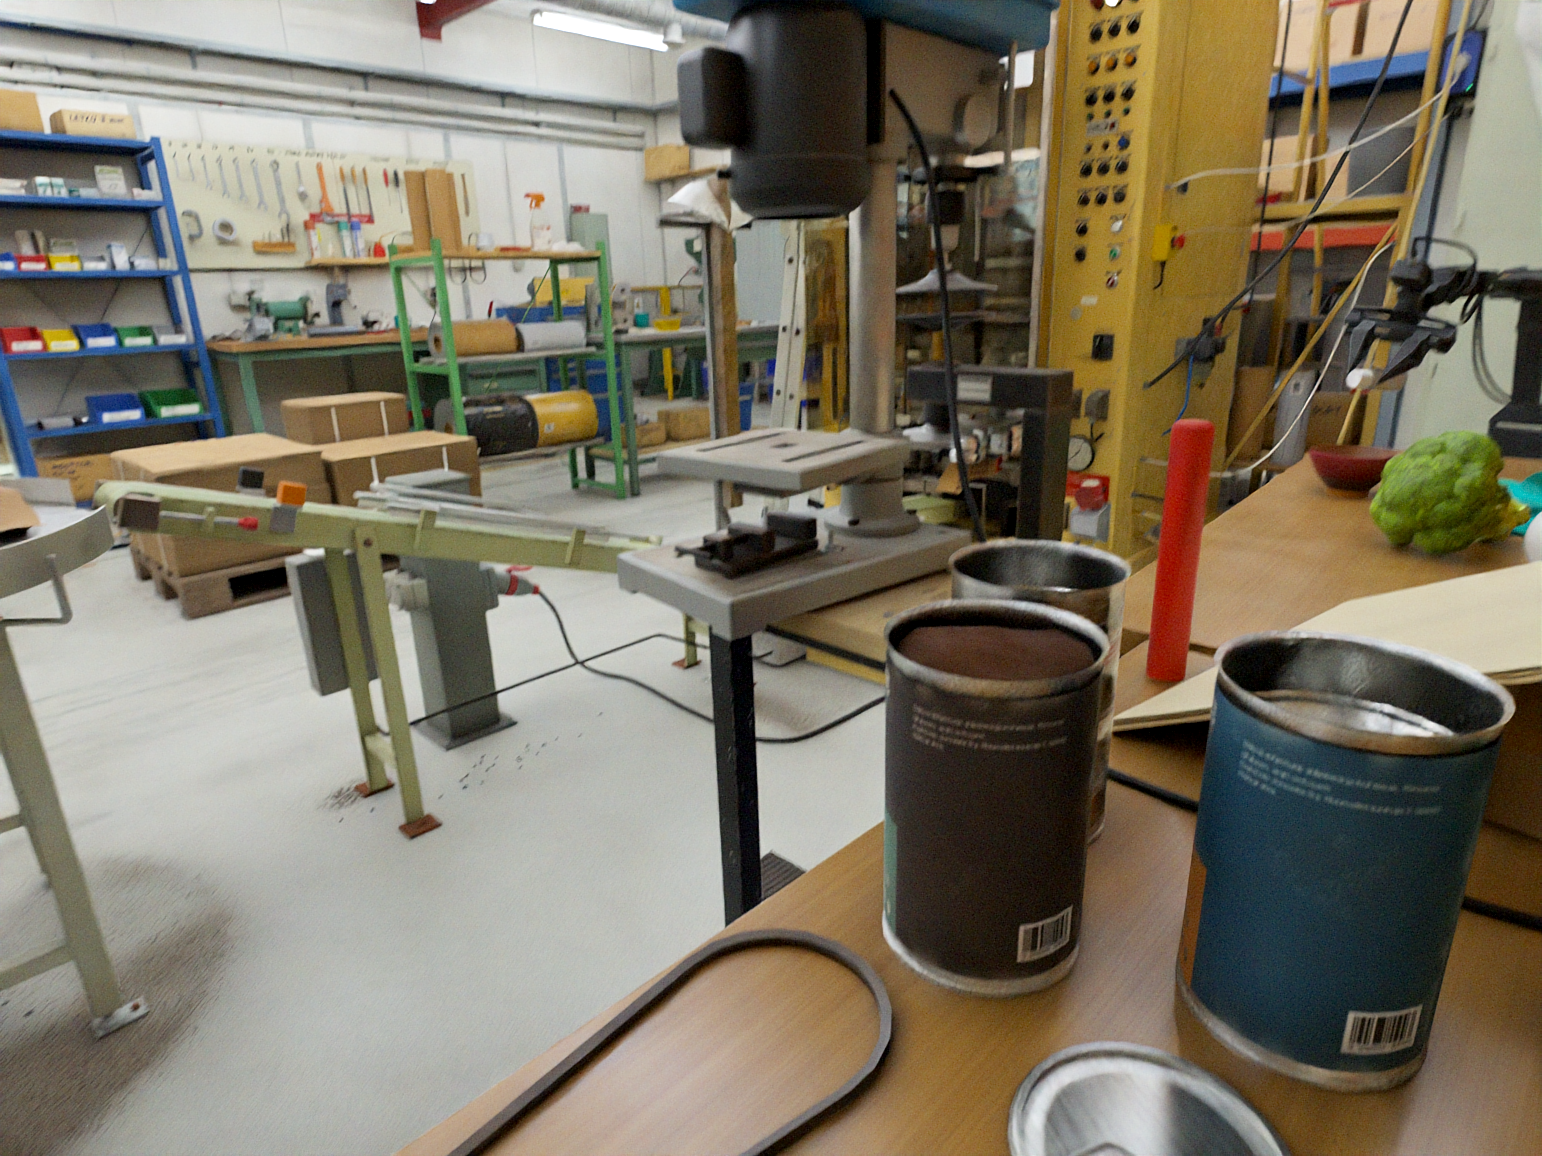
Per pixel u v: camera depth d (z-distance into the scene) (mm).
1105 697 510
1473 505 995
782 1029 409
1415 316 1375
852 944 461
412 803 1886
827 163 737
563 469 5738
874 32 776
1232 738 368
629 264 9861
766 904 493
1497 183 2080
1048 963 424
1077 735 391
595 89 9162
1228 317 3204
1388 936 345
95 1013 1362
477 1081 1272
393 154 5753
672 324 4913
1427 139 2605
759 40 717
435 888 1692
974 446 944
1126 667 778
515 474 5626
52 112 4381
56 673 2757
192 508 1503
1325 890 347
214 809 1983
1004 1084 378
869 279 872
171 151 4895
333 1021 1387
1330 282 5351
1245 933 375
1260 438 3566
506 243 6411
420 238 4121
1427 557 1047
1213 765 385
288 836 1873
